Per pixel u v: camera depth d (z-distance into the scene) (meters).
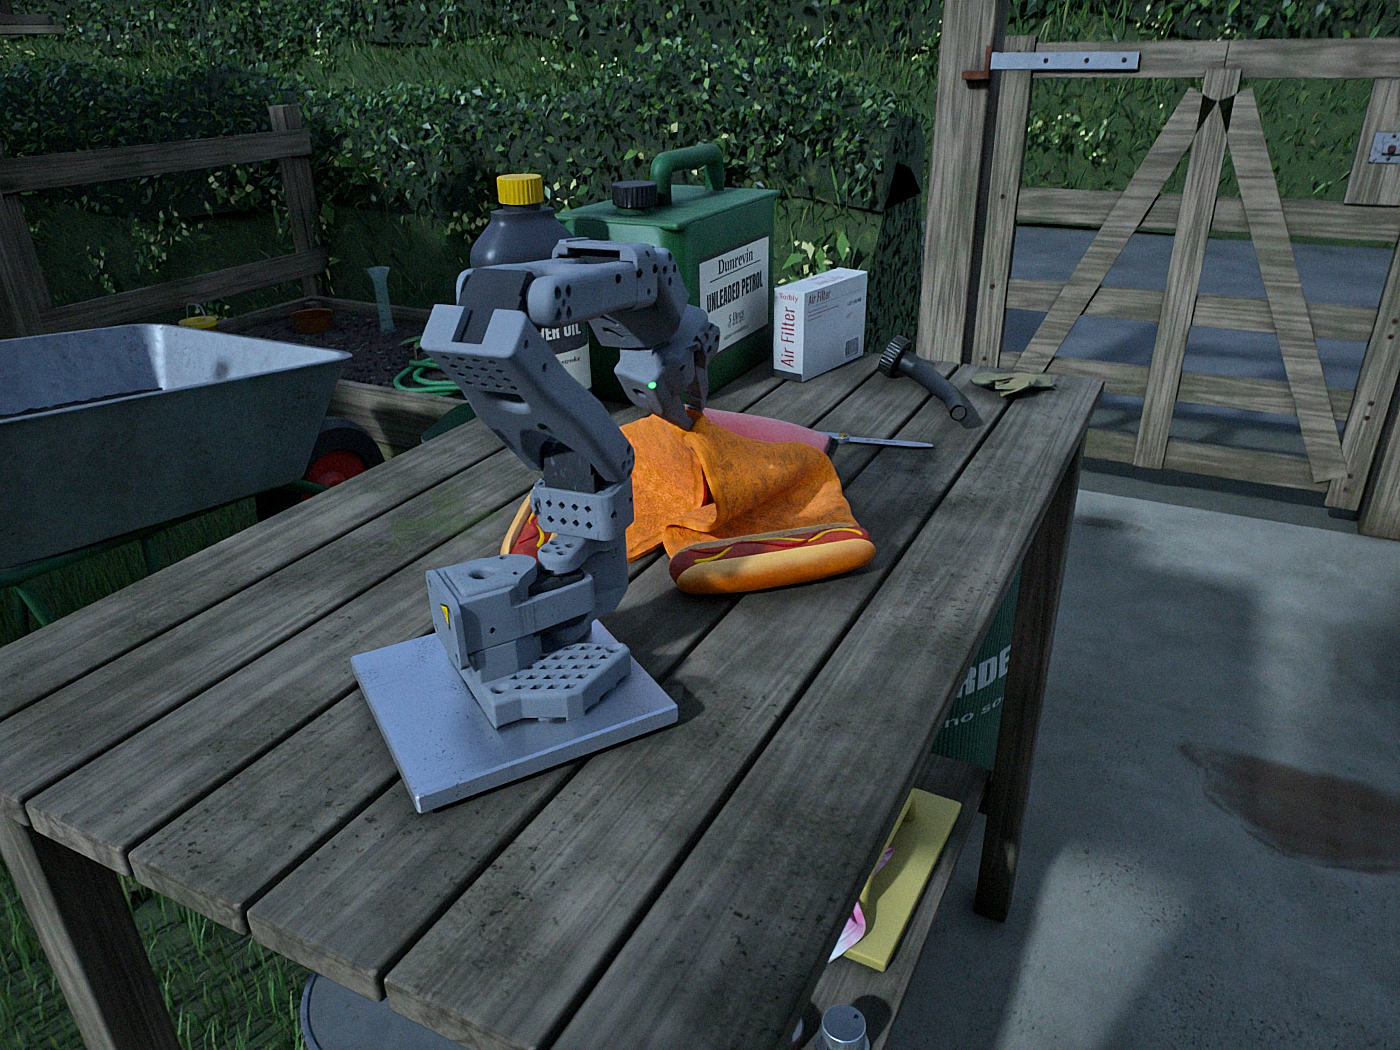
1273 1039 1.226
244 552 0.767
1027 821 1.571
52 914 0.672
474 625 0.529
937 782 1.318
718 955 0.424
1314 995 1.281
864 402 1.058
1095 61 2.261
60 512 1.525
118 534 1.639
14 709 0.590
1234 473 2.497
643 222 0.966
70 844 0.509
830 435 0.955
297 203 3.548
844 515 0.772
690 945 0.428
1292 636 2.037
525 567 0.549
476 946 0.429
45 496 1.491
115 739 0.563
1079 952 1.346
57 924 0.675
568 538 0.574
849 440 0.950
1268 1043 1.221
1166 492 2.679
